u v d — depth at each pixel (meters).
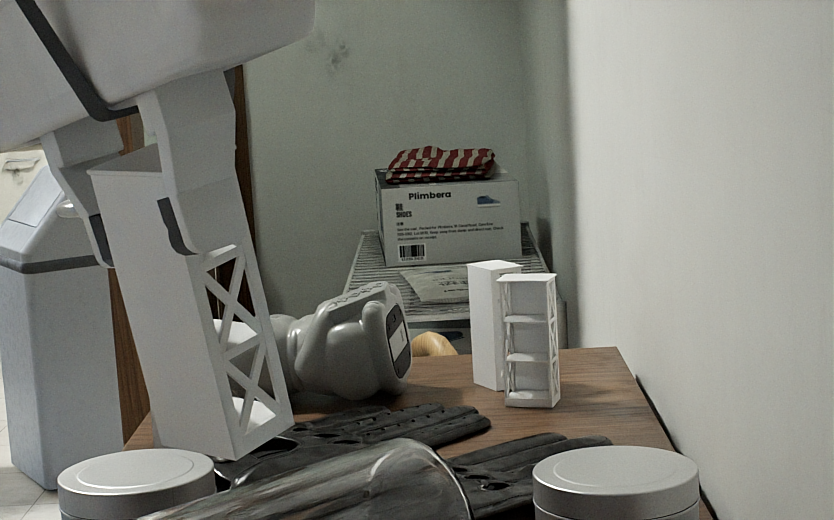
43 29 0.415
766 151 0.695
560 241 1.971
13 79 0.463
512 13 2.599
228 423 0.452
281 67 2.618
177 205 0.414
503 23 2.601
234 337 0.460
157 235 0.440
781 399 0.693
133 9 0.377
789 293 0.665
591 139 1.494
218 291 0.446
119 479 0.765
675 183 0.972
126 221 0.447
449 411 1.033
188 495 0.756
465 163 2.129
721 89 0.797
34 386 3.980
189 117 0.405
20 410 4.128
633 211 1.196
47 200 4.026
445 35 2.606
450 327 1.948
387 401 1.108
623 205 1.260
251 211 2.644
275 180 2.648
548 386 1.089
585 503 0.702
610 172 1.343
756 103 0.711
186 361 0.453
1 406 5.024
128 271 0.456
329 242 2.663
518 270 1.116
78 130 0.475
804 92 0.617
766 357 0.721
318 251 2.666
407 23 2.604
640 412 1.038
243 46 0.362
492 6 2.597
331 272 2.671
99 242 0.471
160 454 0.806
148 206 0.438
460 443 0.989
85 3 0.400
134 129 1.704
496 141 2.633
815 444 0.632
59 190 4.002
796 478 0.671
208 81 0.408
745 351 0.772
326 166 2.643
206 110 0.407
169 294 0.447
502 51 2.609
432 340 1.469
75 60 0.418
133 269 0.454
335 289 2.676
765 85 0.690
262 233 2.662
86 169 0.480
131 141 1.680
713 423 0.880
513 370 1.091
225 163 0.417
